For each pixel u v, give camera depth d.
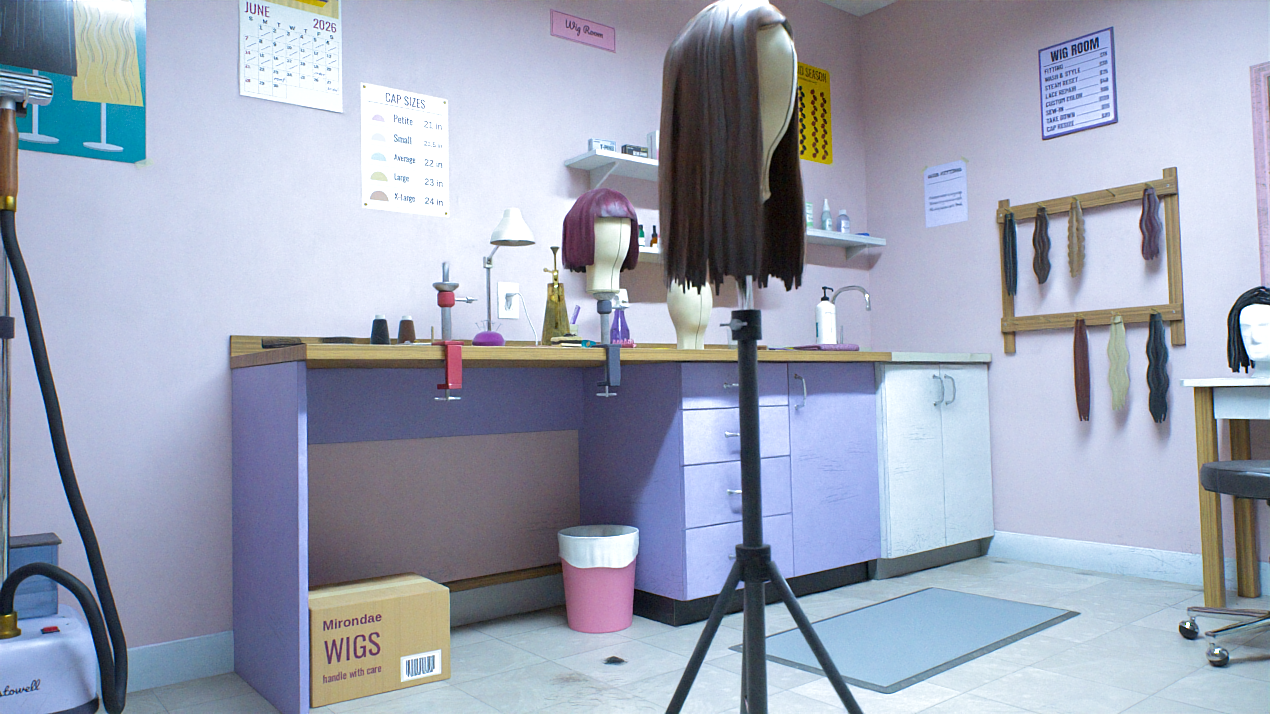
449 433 2.879
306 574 2.049
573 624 2.800
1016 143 3.781
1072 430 3.585
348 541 2.698
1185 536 3.258
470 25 3.048
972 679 2.254
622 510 3.030
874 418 3.404
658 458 2.882
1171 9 3.310
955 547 3.748
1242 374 3.121
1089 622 2.756
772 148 1.339
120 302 2.350
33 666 1.741
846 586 3.326
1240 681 2.192
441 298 2.225
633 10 3.509
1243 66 3.126
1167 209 3.299
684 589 2.779
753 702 1.308
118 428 2.333
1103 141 3.499
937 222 4.074
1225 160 3.167
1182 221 3.275
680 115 1.304
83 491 2.277
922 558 3.597
